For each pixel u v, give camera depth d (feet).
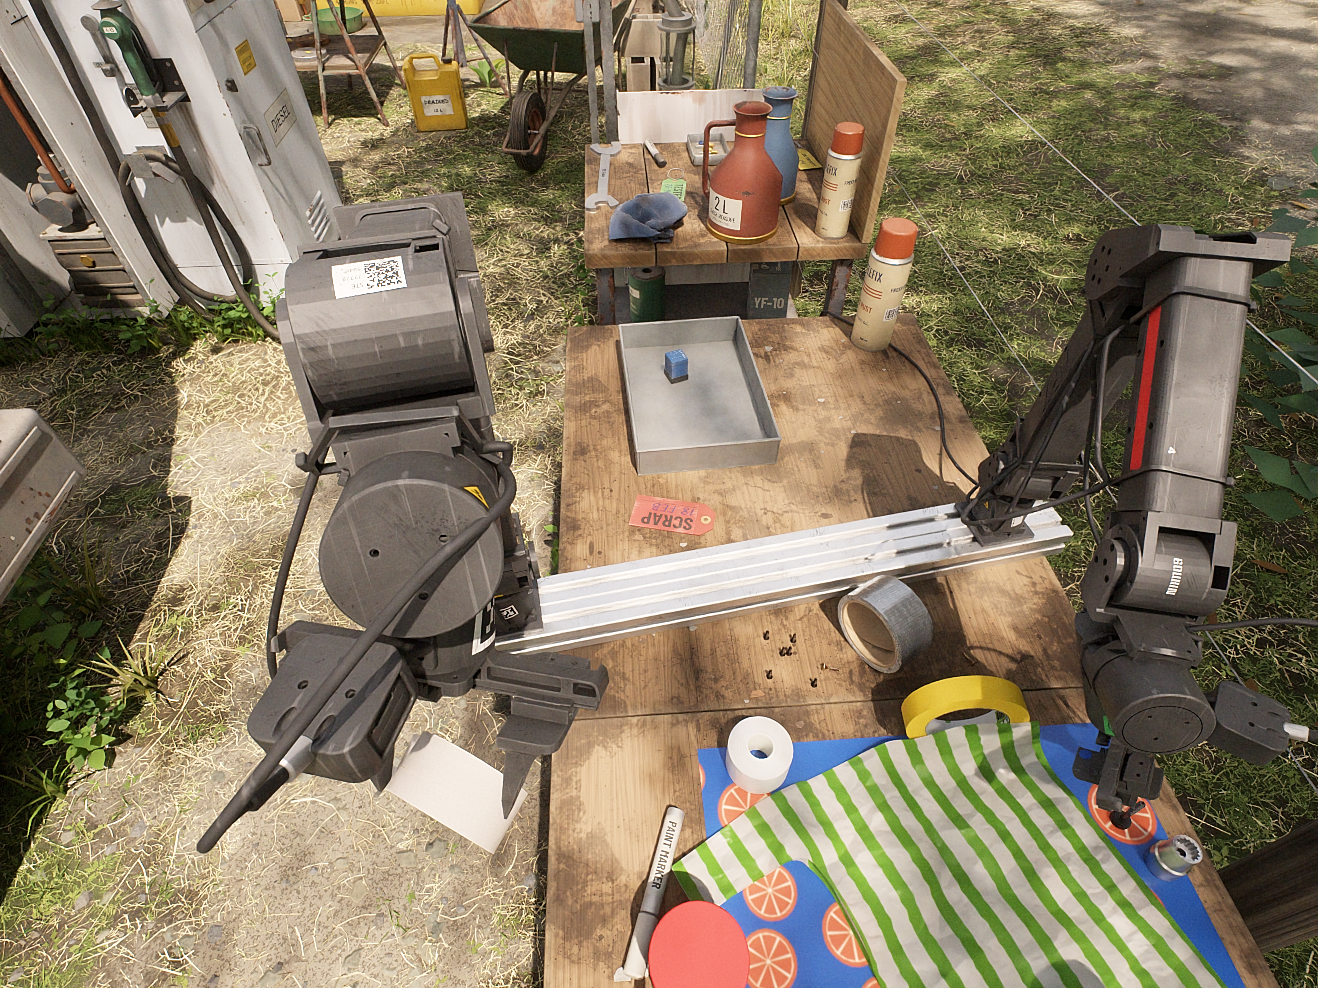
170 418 7.770
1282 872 2.385
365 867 4.727
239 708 5.489
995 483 2.366
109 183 7.933
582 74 12.170
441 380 0.966
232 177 7.783
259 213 8.091
